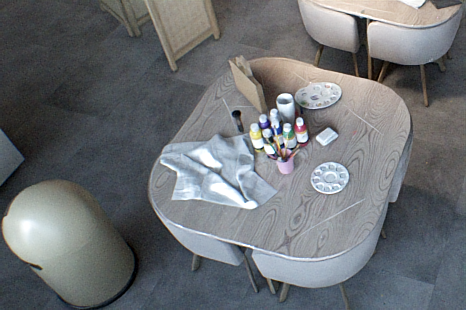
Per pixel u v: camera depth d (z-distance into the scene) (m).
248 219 2.430
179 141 2.686
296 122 2.585
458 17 3.518
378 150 2.698
